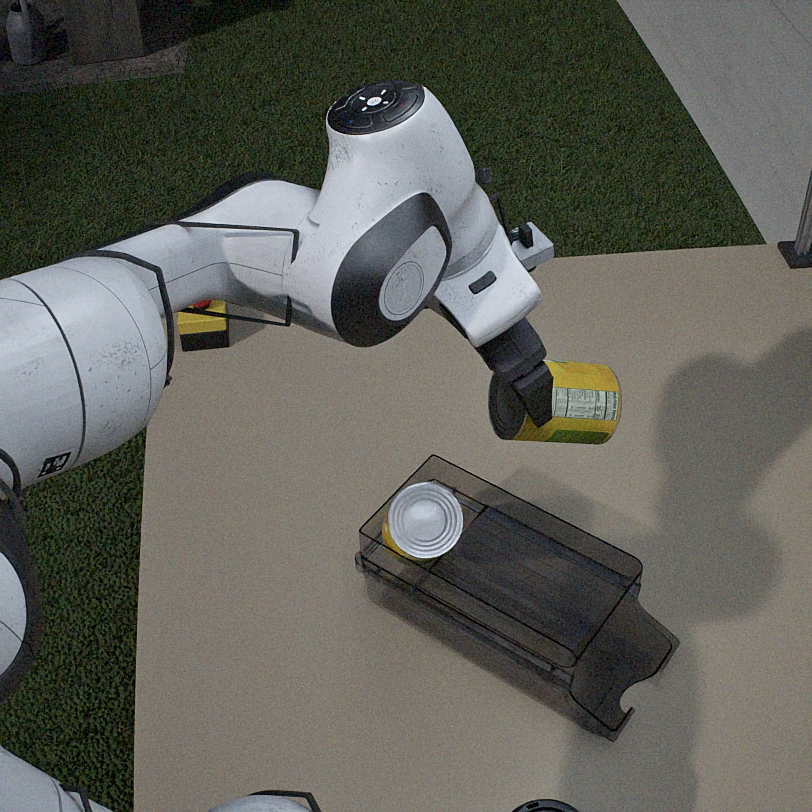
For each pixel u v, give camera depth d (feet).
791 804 3.498
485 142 10.876
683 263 5.606
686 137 10.958
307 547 4.358
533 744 3.724
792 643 3.969
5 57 12.733
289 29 12.776
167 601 4.179
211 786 3.625
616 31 12.728
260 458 4.699
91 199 10.342
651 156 10.687
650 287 5.468
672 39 11.411
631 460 4.649
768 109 9.125
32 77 12.273
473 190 2.596
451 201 2.526
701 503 4.472
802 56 8.279
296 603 4.169
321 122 11.215
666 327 5.251
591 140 10.898
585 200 10.135
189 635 4.068
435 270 2.495
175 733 3.772
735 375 5.007
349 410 4.891
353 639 4.050
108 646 6.796
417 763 3.684
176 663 3.980
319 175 10.498
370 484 4.585
